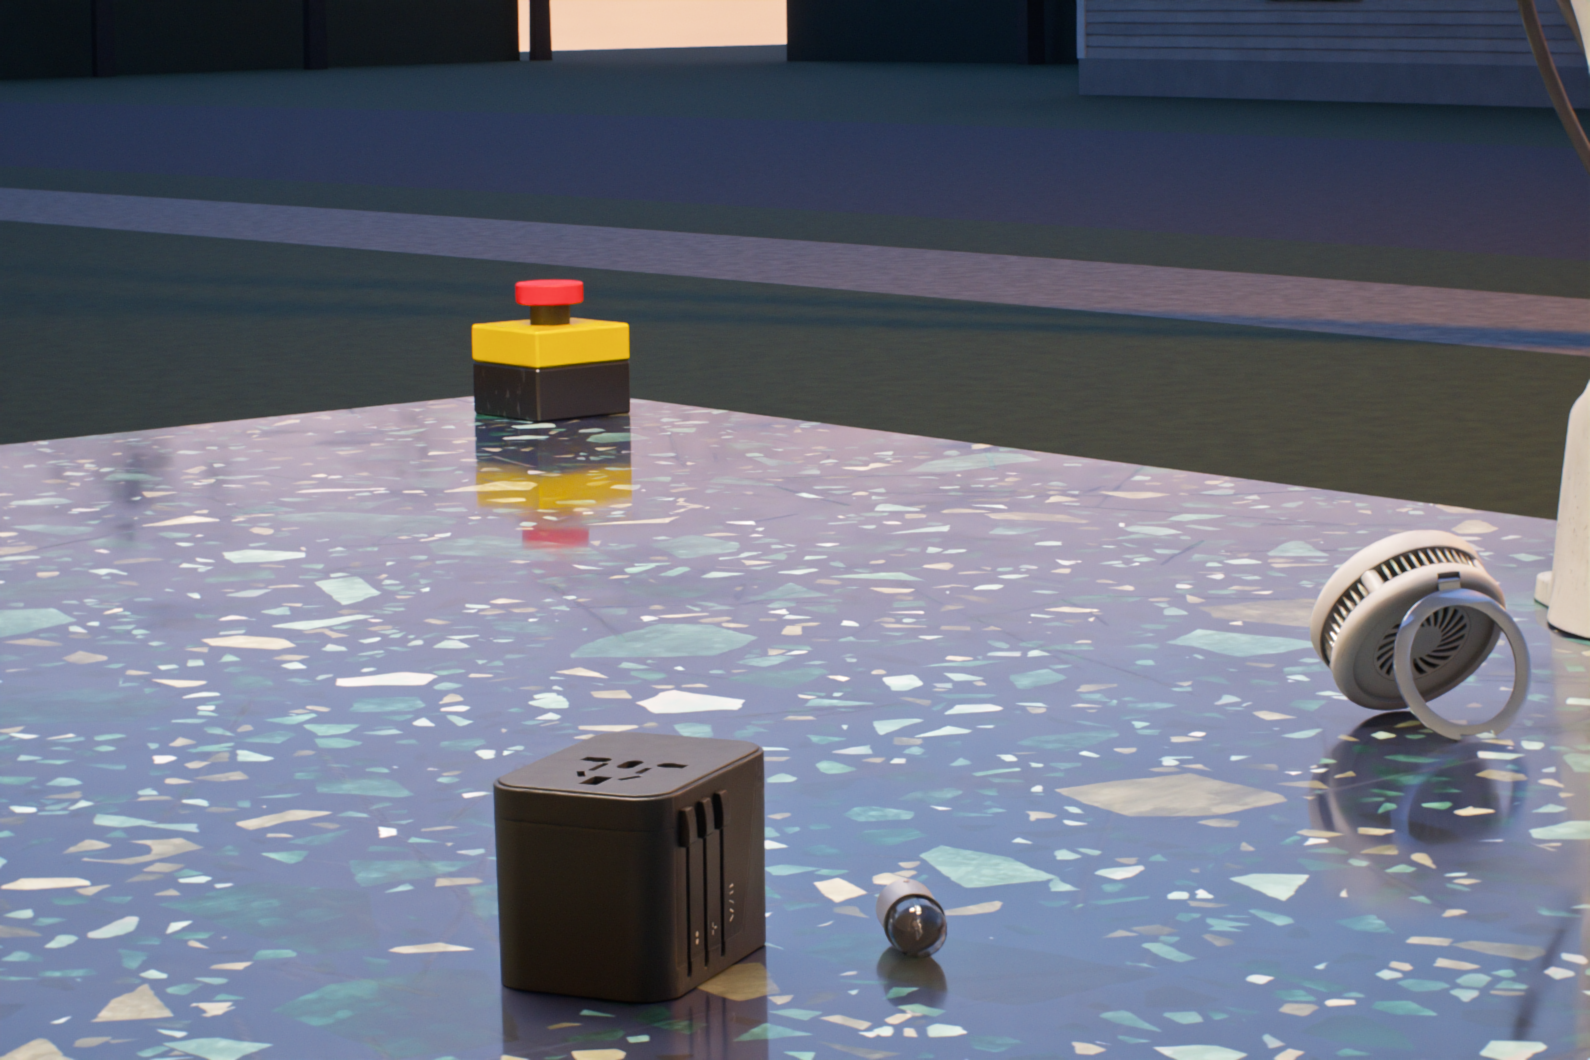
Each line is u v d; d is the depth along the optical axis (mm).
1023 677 1274
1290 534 1598
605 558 1557
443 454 1920
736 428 2016
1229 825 1043
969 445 1926
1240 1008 855
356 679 1287
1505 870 983
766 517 1672
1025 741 1166
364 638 1370
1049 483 1774
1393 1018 843
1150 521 1643
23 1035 843
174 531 1654
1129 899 960
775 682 1272
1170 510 1676
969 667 1295
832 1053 824
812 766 1133
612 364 2084
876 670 1291
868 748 1158
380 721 1212
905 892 910
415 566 1542
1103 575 1493
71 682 1287
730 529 1636
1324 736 1165
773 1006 863
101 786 1115
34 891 982
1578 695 1225
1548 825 1035
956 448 1914
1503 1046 818
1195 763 1128
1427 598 1161
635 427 2027
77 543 1621
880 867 1000
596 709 1228
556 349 2056
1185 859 1003
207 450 1952
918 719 1203
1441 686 1203
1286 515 1655
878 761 1139
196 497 1767
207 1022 854
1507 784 1090
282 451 1943
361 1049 831
